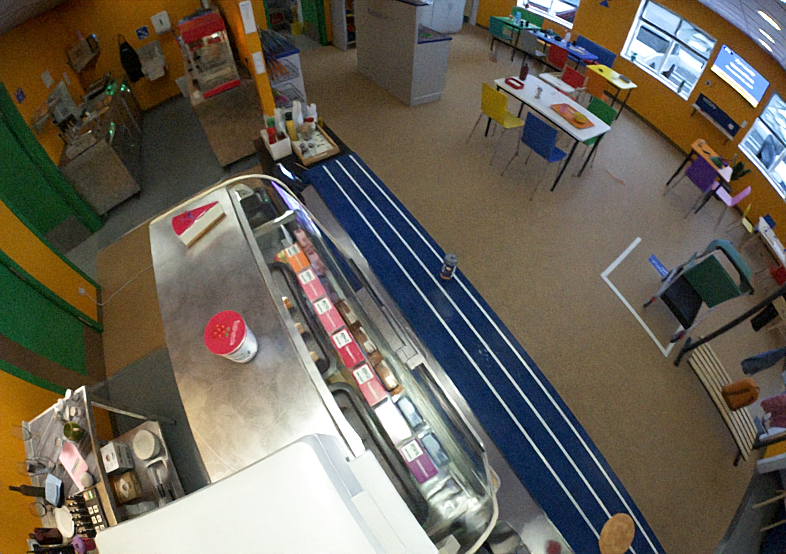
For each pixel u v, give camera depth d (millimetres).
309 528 195
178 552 172
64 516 690
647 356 2077
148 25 3004
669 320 2240
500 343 1216
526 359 1180
